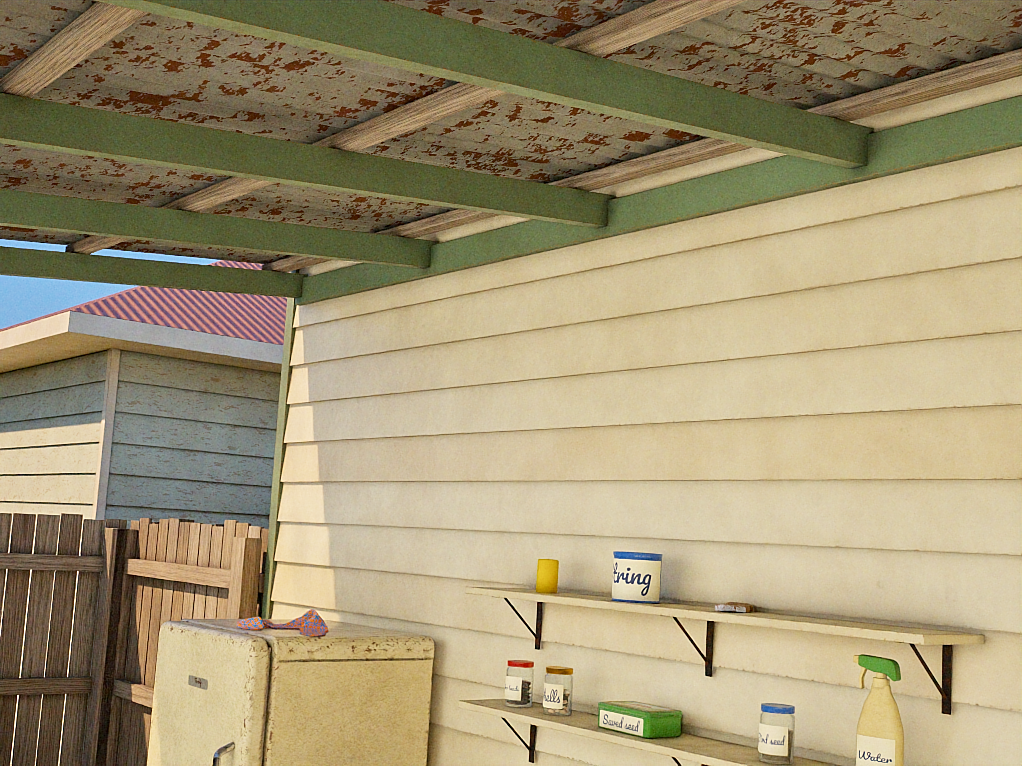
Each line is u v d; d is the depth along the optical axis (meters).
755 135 2.570
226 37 2.291
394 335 4.303
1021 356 2.509
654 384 3.304
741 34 2.362
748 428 3.039
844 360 2.844
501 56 2.150
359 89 2.639
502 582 3.679
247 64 2.470
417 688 3.757
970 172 2.644
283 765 3.462
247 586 4.744
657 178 3.386
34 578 5.646
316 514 4.558
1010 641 2.457
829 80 2.658
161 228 3.540
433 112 2.650
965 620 2.525
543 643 3.526
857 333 2.815
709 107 2.484
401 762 3.706
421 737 3.756
